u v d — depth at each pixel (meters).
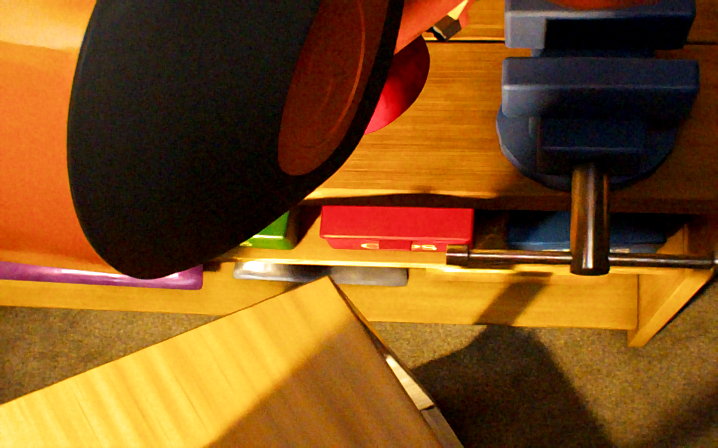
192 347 0.618
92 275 1.426
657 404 1.453
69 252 0.159
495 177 0.659
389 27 0.198
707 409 1.441
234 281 1.455
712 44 0.677
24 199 0.147
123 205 0.148
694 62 0.536
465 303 1.401
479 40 0.698
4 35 0.134
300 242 1.062
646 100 0.548
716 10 0.682
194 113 0.143
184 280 1.420
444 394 1.498
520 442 1.459
